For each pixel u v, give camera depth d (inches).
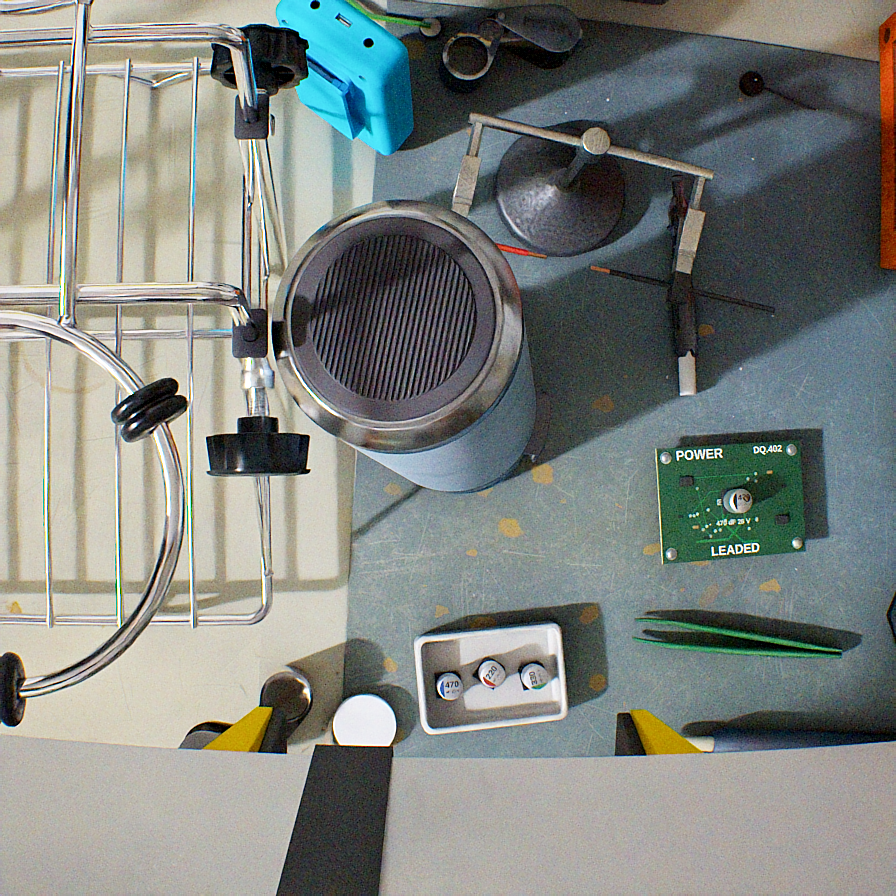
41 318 10.58
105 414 22.94
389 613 23.06
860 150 25.76
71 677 10.16
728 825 3.51
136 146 23.74
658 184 24.99
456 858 3.32
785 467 24.04
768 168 25.38
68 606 22.33
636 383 24.33
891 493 24.76
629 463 24.09
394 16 24.75
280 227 18.74
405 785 3.81
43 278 23.13
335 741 22.65
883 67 25.91
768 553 23.75
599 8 25.47
